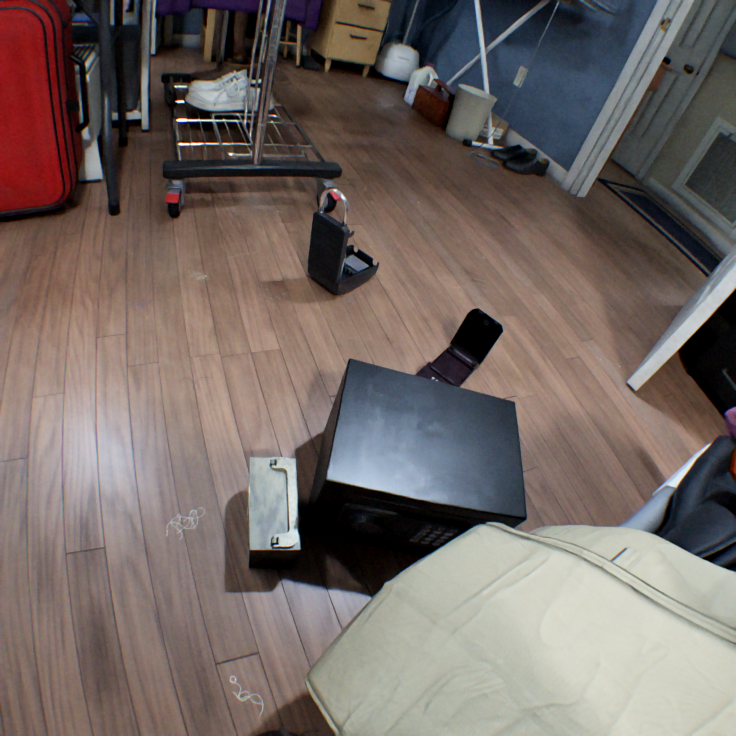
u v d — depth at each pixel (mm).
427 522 509
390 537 562
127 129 1307
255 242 1015
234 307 856
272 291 913
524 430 830
